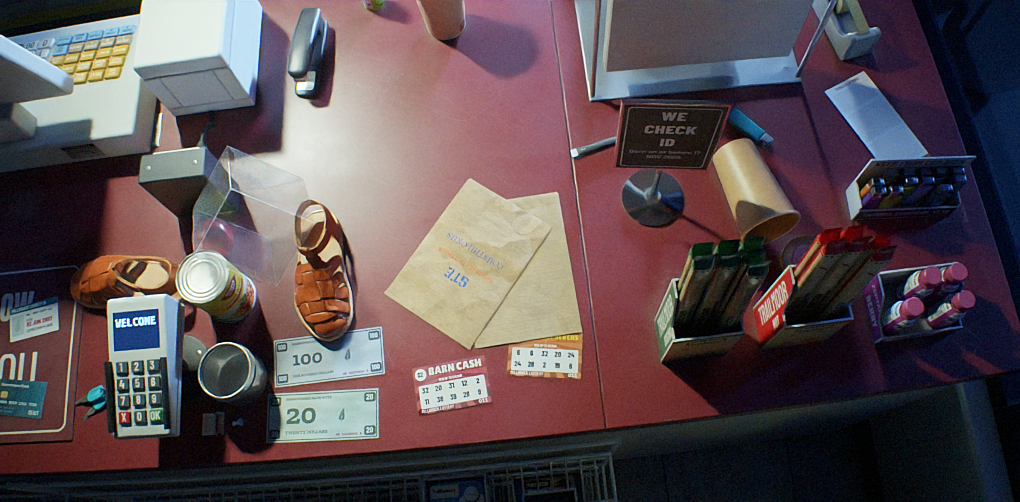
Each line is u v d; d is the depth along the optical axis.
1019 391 1.221
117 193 1.141
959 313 0.953
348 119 1.173
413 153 1.147
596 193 1.112
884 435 1.680
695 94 1.168
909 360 1.004
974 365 0.997
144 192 1.139
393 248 1.091
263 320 1.057
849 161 1.118
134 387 0.911
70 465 0.986
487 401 1.005
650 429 1.228
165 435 0.910
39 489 1.126
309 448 0.990
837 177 1.109
